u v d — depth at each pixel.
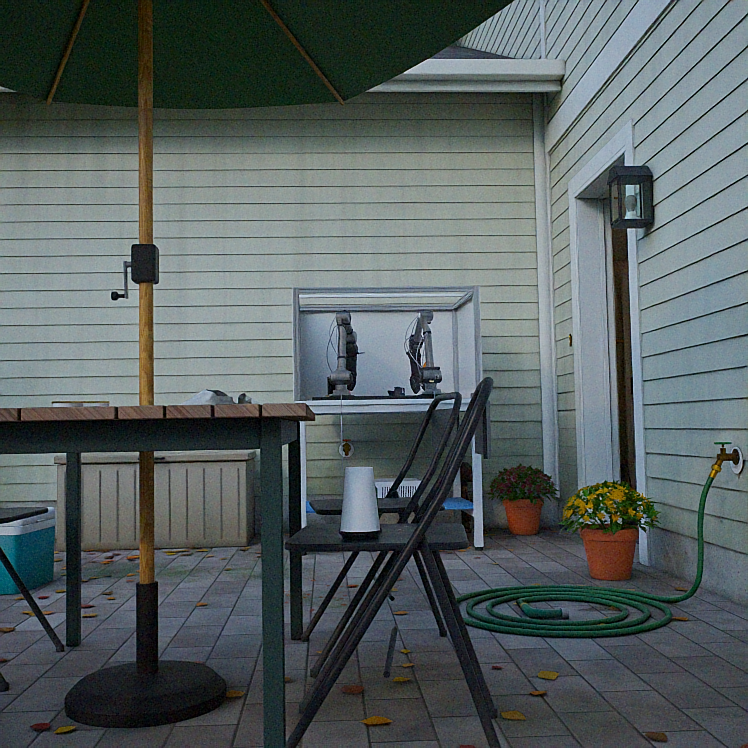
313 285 5.840
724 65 3.321
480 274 5.905
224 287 5.809
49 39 2.966
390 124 5.938
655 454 4.091
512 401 5.859
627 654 2.603
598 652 2.631
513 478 5.401
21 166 5.792
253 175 5.869
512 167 5.957
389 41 2.873
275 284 5.828
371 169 5.914
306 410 1.608
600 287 5.268
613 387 5.234
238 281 5.818
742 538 3.241
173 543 5.104
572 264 5.352
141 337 2.278
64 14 2.881
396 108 5.946
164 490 5.120
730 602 3.315
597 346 5.245
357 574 4.097
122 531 5.094
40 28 2.898
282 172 5.881
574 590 3.526
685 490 3.752
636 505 3.811
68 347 5.738
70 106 5.837
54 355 5.727
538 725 2.006
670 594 3.489
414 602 3.425
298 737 1.716
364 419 5.803
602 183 4.979
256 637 2.900
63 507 5.085
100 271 5.775
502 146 5.965
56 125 5.823
